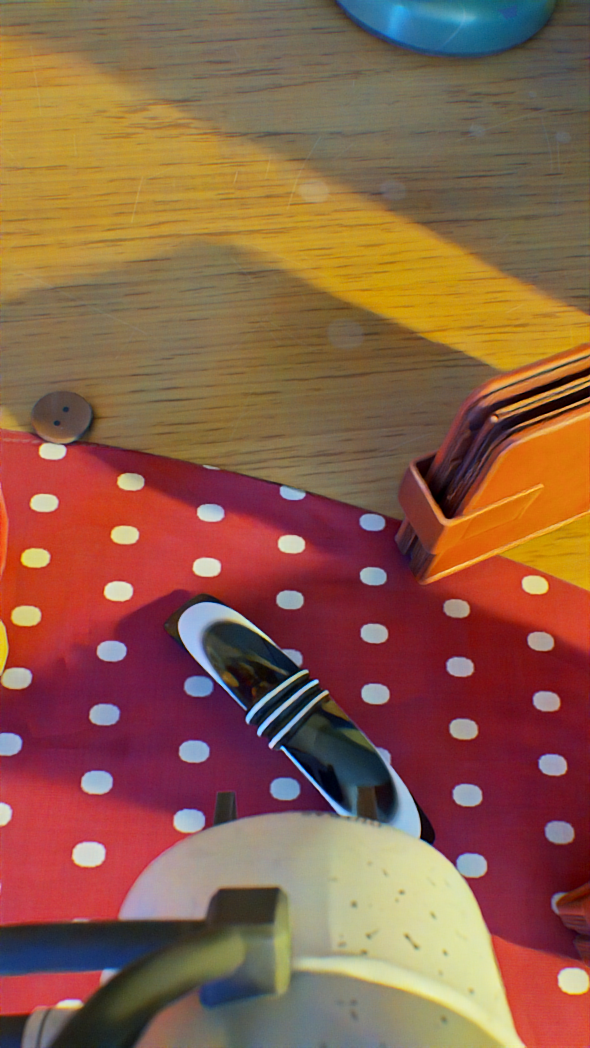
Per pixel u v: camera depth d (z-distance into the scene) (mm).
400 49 391
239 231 338
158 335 314
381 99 376
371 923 141
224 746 255
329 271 334
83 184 341
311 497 292
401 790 236
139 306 319
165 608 271
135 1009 91
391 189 355
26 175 340
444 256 342
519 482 226
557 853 252
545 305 337
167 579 275
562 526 297
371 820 171
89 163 345
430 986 118
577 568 291
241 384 309
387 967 118
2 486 283
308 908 143
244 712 260
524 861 250
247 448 298
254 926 113
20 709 254
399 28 383
